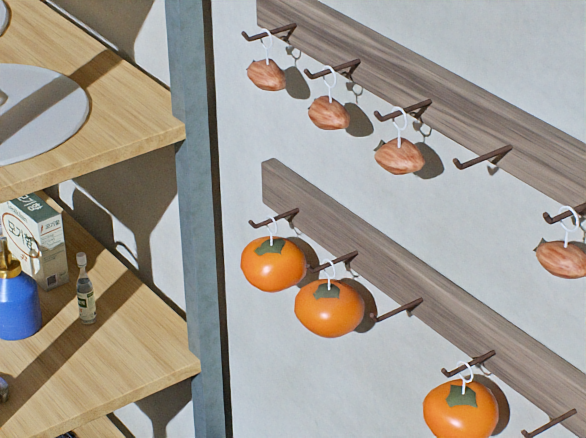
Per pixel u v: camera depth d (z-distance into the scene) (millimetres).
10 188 1617
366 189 1533
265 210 1746
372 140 1491
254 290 1846
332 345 1715
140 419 2373
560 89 1215
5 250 1847
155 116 1753
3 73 1845
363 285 1605
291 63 1579
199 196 1799
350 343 1675
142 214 2077
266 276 1611
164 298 2111
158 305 2050
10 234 2117
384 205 1513
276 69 1497
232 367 1985
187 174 1775
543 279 1322
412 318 1540
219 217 1862
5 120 1726
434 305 1455
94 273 2125
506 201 1331
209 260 1860
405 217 1486
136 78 1847
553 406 1338
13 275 1944
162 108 1772
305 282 1720
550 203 1277
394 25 1390
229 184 1806
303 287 1567
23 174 1634
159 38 1838
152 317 2025
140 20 1868
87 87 1827
